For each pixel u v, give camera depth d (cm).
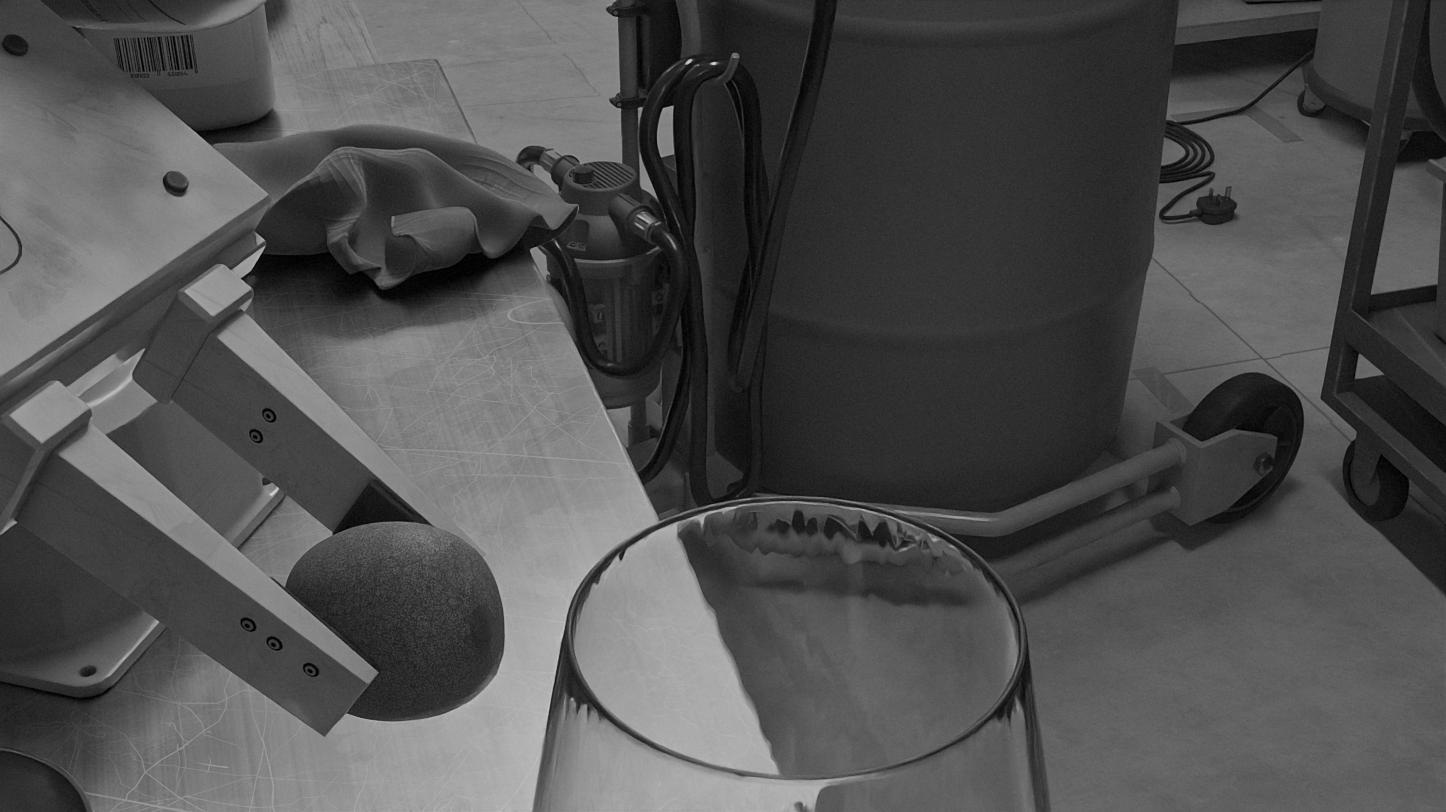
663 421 211.9
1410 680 198.4
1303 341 259.6
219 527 66.8
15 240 43.8
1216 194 299.8
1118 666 200.5
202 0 50.8
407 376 78.0
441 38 360.2
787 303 196.1
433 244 84.1
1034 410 201.2
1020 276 191.2
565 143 317.8
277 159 92.9
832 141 184.9
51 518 42.5
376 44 357.6
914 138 182.6
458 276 85.6
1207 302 269.3
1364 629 205.7
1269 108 329.5
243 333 46.3
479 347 80.0
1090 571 214.9
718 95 192.0
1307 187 301.9
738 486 200.9
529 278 85.4
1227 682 198.2
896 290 190.8
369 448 46.3
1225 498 216.6
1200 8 336.0
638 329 193.9
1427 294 218.0
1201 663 200.9
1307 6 336.7
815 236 190.7
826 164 186.4
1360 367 253.6
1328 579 213.4
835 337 195.2
